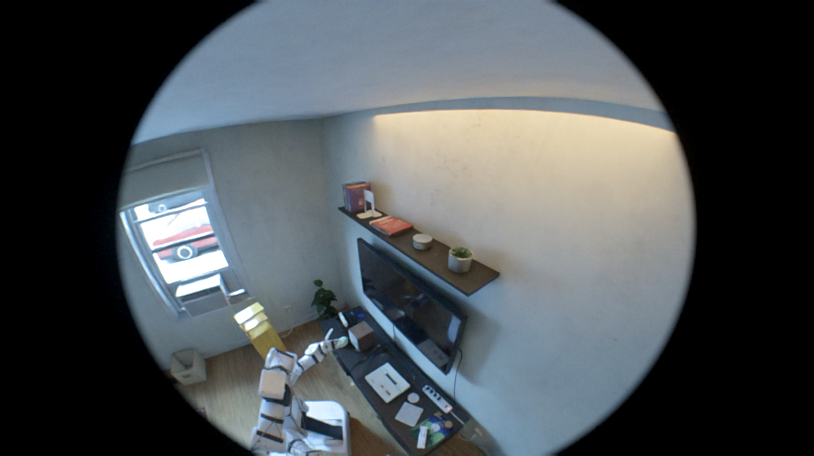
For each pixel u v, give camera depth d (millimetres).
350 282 2259
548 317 649
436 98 699
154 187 1116
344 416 1238
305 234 2081
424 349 1189
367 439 1316
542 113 505
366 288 1629
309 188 1936
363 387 1352
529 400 774
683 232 306
